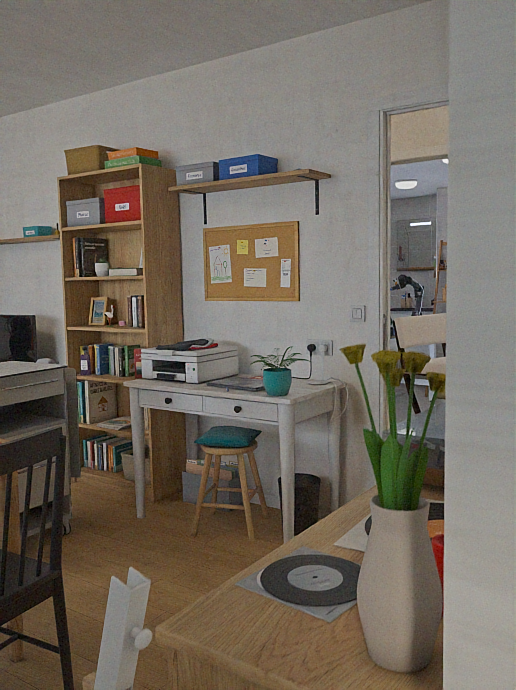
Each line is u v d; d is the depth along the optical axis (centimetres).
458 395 53.9
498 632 53.8
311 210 331.5
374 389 319.3
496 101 50.0
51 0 279.3
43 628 240.1
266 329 354.5
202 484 323.5
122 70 372.7
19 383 297.0
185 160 376.1
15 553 198.1
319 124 324.3
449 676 56.7
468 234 52.2
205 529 332.1
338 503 332.2
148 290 362.7
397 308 768.6
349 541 116.4
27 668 215.4
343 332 327.5
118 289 413.7
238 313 364.4
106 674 80.7
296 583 100.2
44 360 331.0
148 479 378.9
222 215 364.4
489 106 50.3
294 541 117.6
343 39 312.7
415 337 422.8
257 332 358.1
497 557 53.3
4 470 162.0
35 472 306.6
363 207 314.9
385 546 77.2
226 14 297.3
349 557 110.4
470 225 52.0
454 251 52.9
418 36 291.9
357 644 84.2
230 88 353.2
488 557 53.7
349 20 307.1
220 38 326.5
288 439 288.2
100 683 81.6
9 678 210.2
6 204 477.4
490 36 49.8
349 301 323.9
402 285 600.3
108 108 407.9
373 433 80.3
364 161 312.3
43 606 256.4
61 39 323.9
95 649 225.6
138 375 387.4
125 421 399.0
